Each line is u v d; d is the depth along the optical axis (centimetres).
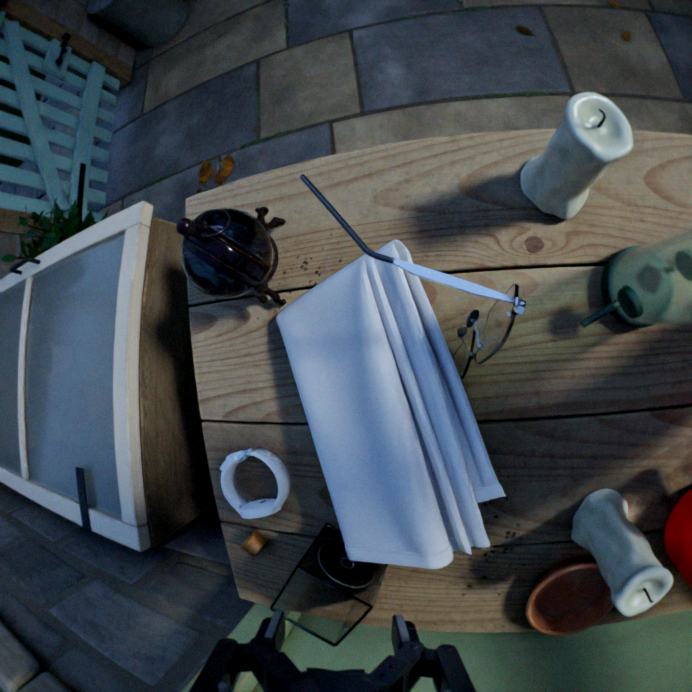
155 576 54.0
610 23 74.3
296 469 34.6
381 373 23.6
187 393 61.7
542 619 26.5
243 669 15.0
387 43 104.0
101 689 26.8
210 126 131.2
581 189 19.7
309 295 28.5
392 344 24.1
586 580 25.5
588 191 22.2
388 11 101.5
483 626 29.8
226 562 60.3
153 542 48.7
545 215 25.1
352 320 25.3
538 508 27.4
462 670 13.1
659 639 22.2
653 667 19.2
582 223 24.1
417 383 24.2
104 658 32.3
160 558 60.1
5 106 216.0
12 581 43.3
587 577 25.5
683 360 22.0
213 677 12.4
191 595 49.5
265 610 38.1
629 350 23.8
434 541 21.9
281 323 30.7
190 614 44.8
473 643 31.4
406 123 106.7
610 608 23.2
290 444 34.5
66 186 123.6
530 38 86.8
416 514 22.4
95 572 52.3
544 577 26.0
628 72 76.8
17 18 73.0
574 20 79.3
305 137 118.5
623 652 22.9
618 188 22.5
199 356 36.9
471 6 91.2
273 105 121.1
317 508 34.3
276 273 33.1
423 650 15.6
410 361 24.2
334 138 115.4
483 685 25.1
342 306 26.0
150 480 50.6
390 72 105.7
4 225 94.7
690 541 18.0
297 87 117.2
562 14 80.3
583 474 25.9
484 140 25.9
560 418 26.6
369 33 105.4
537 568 27.7
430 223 28.3
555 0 79.7
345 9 106.5
